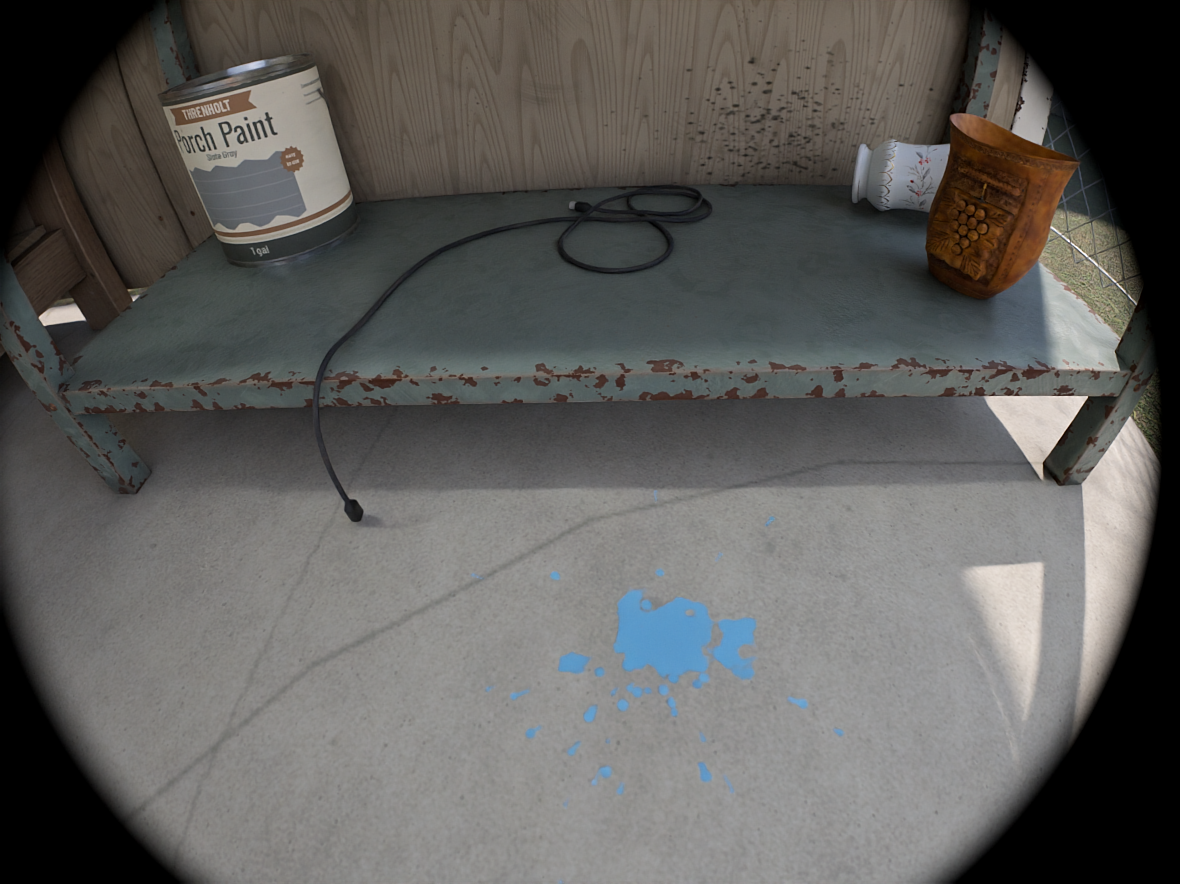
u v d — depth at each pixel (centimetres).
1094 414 39.3
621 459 49.9
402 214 62.9
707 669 35.1
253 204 50.0
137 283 77.3
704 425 52.6
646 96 58.5
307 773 31.1
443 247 53.6
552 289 46.7
